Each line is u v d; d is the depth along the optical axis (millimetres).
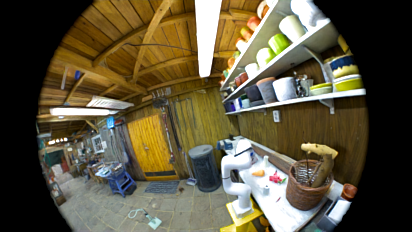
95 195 1037
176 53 994
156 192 1658
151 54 861
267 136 1015
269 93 521
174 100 1899
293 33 136
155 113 1965
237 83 973
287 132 652
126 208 1021
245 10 334
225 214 950
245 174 694
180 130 2011
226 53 1054
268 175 565
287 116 622
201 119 1989
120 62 731
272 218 228
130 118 1971
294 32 128
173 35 653
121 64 777
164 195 1574
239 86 972
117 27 262
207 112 1971
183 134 2021
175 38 707
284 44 232
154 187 1854
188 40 783
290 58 284
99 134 2019
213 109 1964
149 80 1554
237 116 2018
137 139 2057
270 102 542
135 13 229
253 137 1422
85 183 1371
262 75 589
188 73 1686
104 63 567
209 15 279
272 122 870
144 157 2117
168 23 429
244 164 384
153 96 1923
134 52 695
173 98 1933
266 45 465
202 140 2038
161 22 399
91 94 948
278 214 231
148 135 2046
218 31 670
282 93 392
